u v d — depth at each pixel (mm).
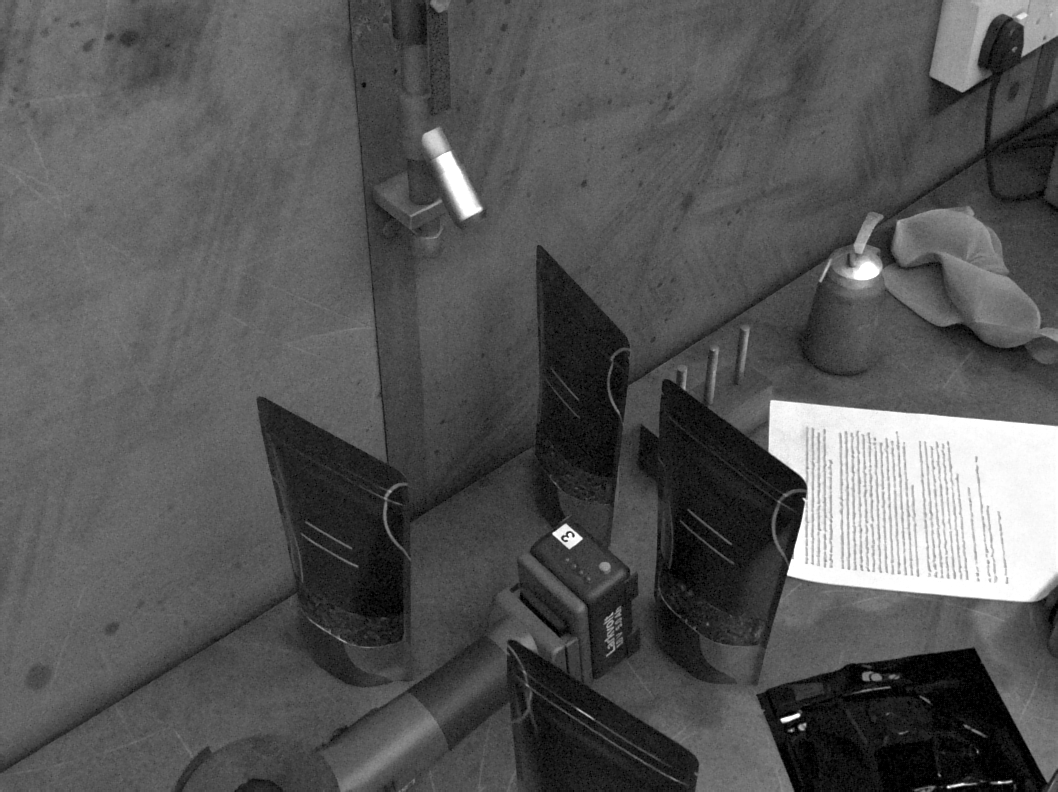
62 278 899
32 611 1018
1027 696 1100
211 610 1150
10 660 1026
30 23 801
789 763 1061
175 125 902
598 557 1075
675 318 1406
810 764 1059
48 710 1078
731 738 1081
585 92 1152
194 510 1081
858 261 1345
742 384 1313
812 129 1410
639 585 1201
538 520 1260
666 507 1098
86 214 888
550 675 852
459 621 1175
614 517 1242
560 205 1200
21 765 1069
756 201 1403
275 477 1084
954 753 1051
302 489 1047
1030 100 1715
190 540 1094
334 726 1097
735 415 1293
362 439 1174
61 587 1026
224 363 1029
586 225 1237
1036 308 1421
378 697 1118
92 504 1008
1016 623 1157
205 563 1118
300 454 1039
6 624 1006
